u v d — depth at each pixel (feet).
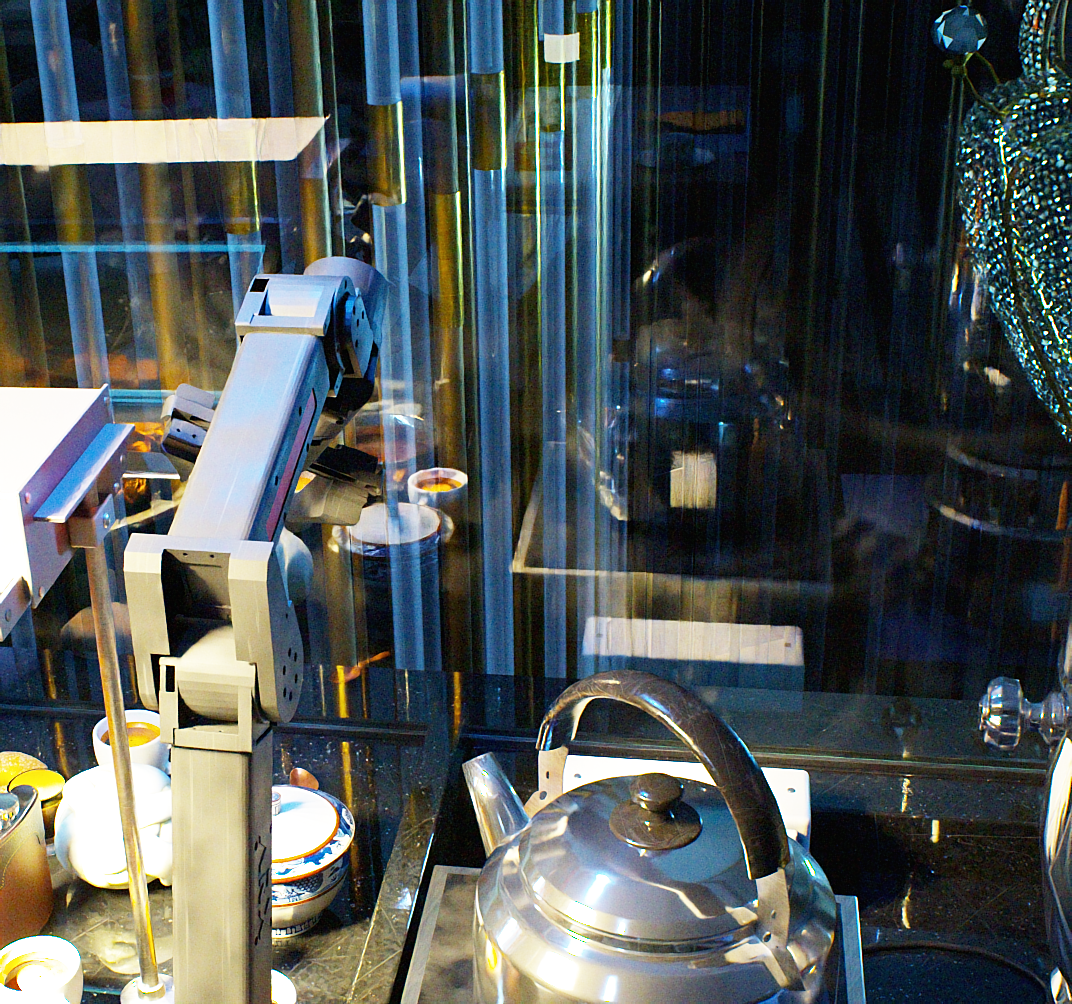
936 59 13.371
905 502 15.158
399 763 5.357
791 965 3.489
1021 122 8.272
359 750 5.435
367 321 3.983
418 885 4.583
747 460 14.068
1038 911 4.842
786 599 14.851
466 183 6.630
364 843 5.016
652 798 3.628
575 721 3.875
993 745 3.484
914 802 4.990
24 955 4.449
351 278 4.148
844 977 4.158
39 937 4.452
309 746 5.475
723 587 15.059
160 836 4.806
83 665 6.016
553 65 6.562
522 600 7.299
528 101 6.400
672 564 14.737
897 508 15.173
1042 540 14.924
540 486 7.064
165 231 5.763
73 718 5.721
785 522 15.002
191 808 3.550
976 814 4.919
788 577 14.741
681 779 3.900
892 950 4.750
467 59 6.452
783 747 5.239
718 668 19.872
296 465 3.671
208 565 3.407
